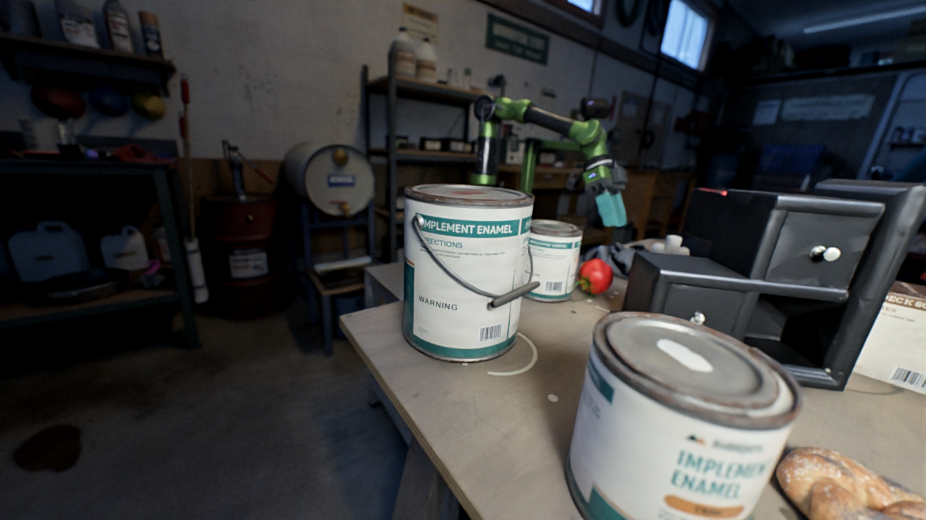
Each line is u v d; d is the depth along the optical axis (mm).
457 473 244
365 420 1179
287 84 1945
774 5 5329
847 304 347
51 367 1344
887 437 303
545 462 257
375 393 1222
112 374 1326
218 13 1687
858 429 310
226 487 924
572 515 220
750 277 363
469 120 2696
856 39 6413
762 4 5290
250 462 1000
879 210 323
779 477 244
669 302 386
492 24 2659
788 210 339
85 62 1472
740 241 384
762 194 357
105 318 1719
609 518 199
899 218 311
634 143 4447
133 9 1514
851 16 5536
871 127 4602
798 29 6161
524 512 220
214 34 1699
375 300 1116
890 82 4427
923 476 265
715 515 169
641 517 184
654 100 4457
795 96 5165
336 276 1607
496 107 878
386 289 953
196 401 1217
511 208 333
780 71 5343
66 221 1560
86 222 1600
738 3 5232
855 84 4669
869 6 5178
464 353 368
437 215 329
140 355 1450
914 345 363
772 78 5316
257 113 1896
